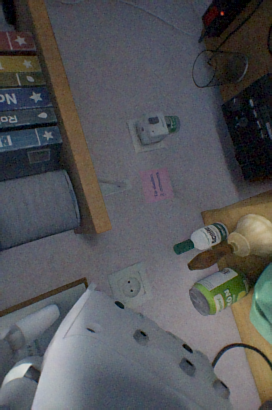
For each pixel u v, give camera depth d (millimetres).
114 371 60
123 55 522
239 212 416
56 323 351
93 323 78
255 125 447
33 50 255
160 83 550
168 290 476
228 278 426
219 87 563
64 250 410
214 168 575
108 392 53
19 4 285
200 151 566
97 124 472
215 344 499
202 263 332
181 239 507
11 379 67
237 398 499
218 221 473
